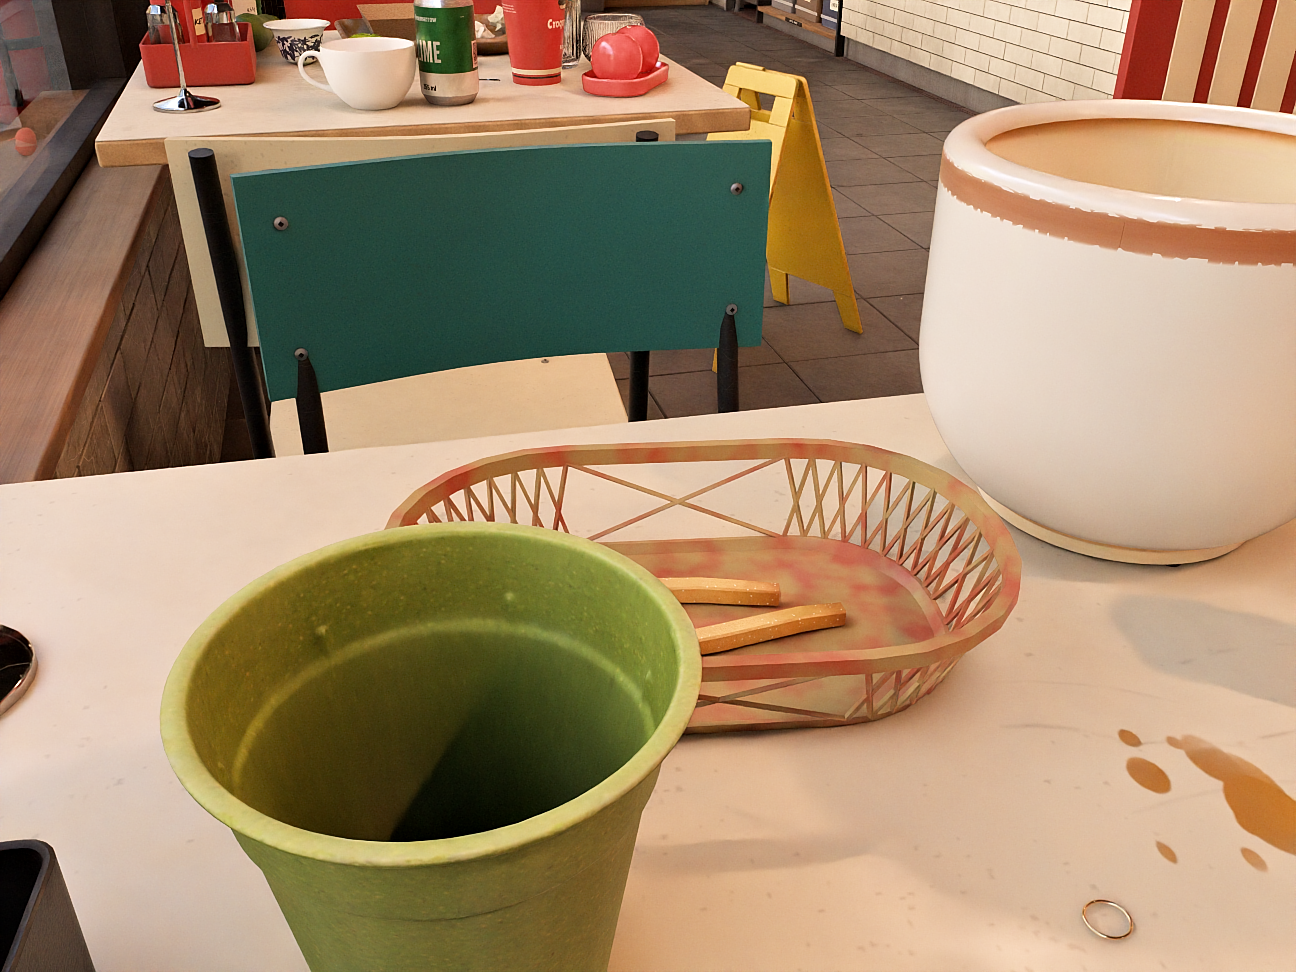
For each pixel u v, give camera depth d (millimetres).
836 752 396
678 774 387
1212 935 332
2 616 462
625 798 240
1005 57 4525
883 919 336
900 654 371
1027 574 493
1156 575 493
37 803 374
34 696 419
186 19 1367
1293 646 450
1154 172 558
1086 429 441
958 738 403
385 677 314
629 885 346
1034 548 511
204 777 228
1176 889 346
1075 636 455
